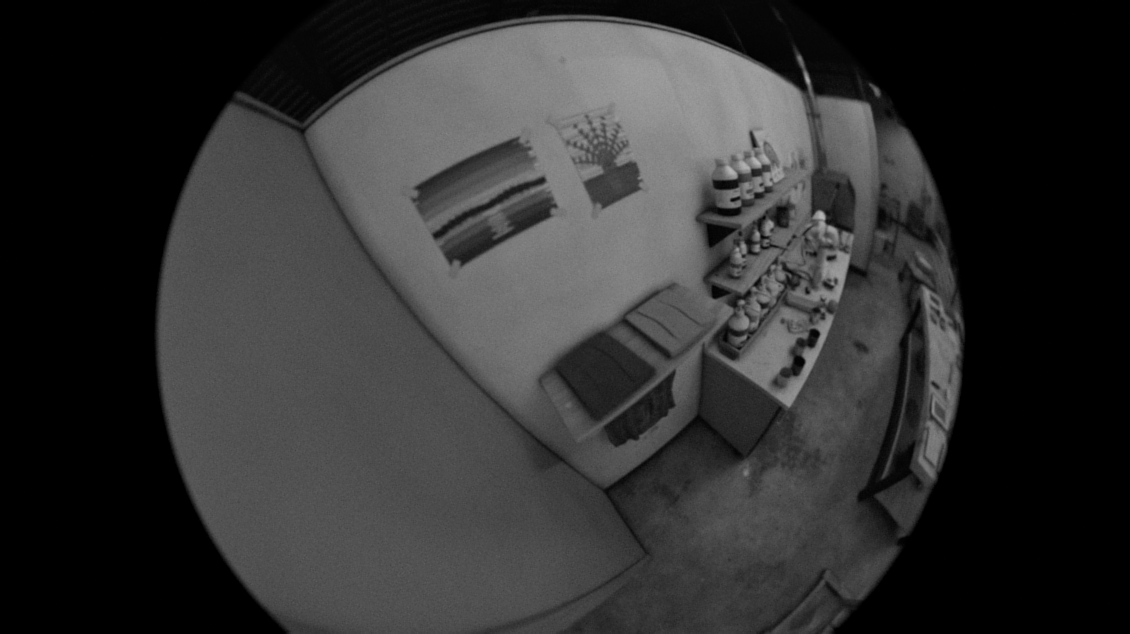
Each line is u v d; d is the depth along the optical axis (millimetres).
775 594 381
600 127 470
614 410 560
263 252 109
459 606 110
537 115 407
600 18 256
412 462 228
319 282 211
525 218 522
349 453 148
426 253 464
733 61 409
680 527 1128
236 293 68
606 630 694
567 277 641
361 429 183
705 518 1091
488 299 577
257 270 99
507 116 386
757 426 953
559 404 646
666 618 639
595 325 757
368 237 386
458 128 361
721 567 769
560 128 441
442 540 174
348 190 316
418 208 411
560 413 621
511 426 710
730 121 584
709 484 1256
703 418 1552
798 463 956
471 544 205
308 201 211
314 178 233
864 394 814
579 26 275
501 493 368
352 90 187
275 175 117
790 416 1226
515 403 766
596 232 614
